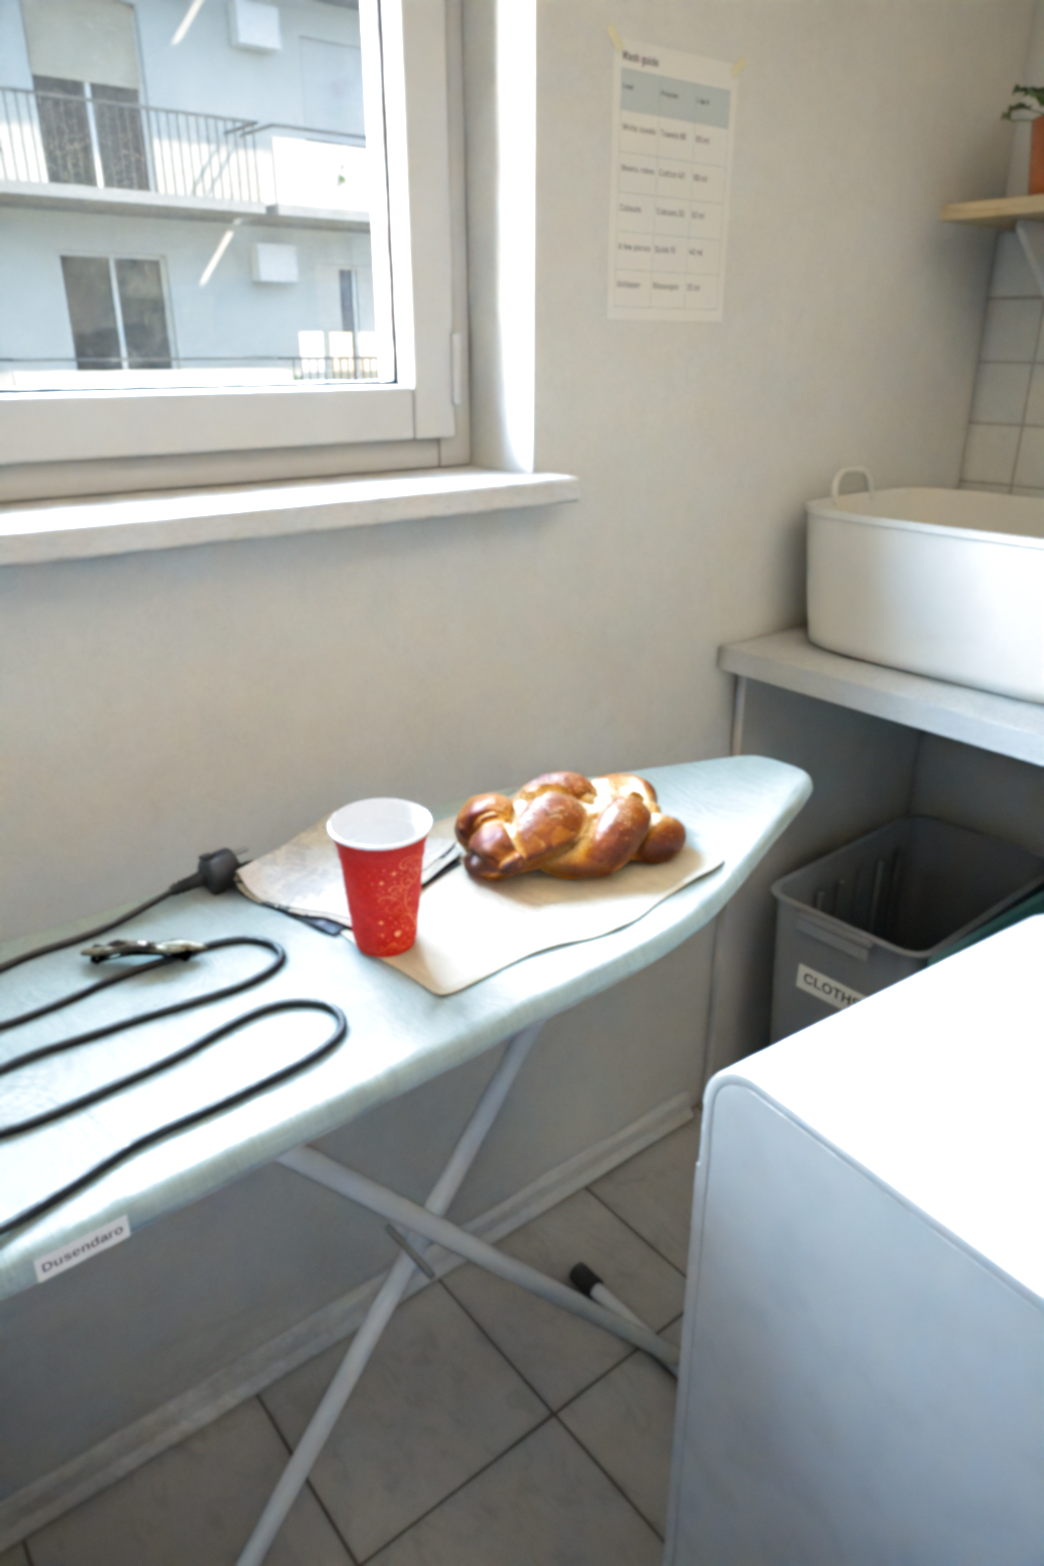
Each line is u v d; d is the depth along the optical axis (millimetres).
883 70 1430
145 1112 653
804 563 1654
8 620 939
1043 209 1427
